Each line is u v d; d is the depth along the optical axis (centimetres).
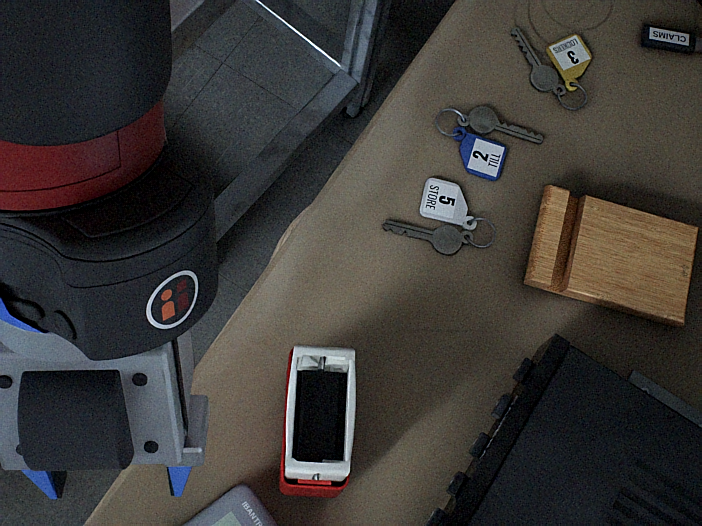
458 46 81.9
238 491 67.4
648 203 79.0
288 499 69.5
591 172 79.4
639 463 67.1
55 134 30.6
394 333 73.8
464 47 81.9
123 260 31.9
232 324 73.0
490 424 72.4
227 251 152.0
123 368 38.4
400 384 72.7
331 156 158.5
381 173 77.8
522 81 81.4
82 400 37.7
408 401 72.4
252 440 70.5
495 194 78.1
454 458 71.4
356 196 77.0
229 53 162.6
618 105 81.5
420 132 79.2
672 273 75.4
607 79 82.2
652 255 75.7
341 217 76.3
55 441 37.8
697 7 85.2
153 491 68.8
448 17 82.7
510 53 82.1
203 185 34.4
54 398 37.7
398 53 165.4
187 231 33.2
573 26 83.5
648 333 75.6
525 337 74.6
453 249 76.0
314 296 74.2
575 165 79.5
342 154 158.8
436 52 81.5
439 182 77.6
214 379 71.6
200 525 66.7
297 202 155.5
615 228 76.1
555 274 75.7
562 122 80.6
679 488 66.9
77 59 29.6
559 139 80.1
